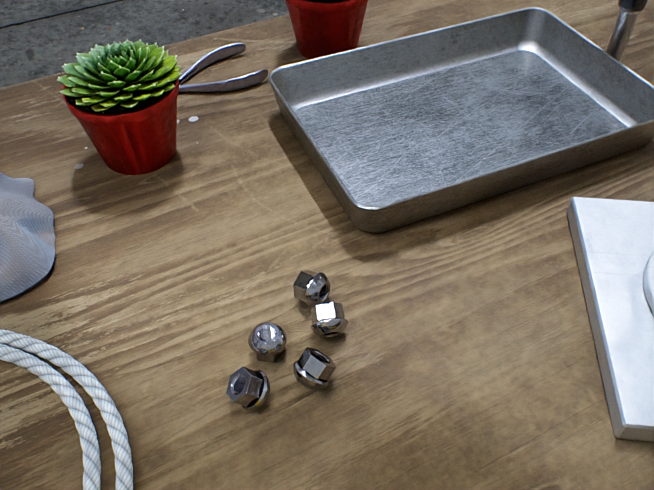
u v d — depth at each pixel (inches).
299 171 21.30
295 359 16.35
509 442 14.80
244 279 18.15
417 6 28.98
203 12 101.22
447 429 15.03
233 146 22.21
